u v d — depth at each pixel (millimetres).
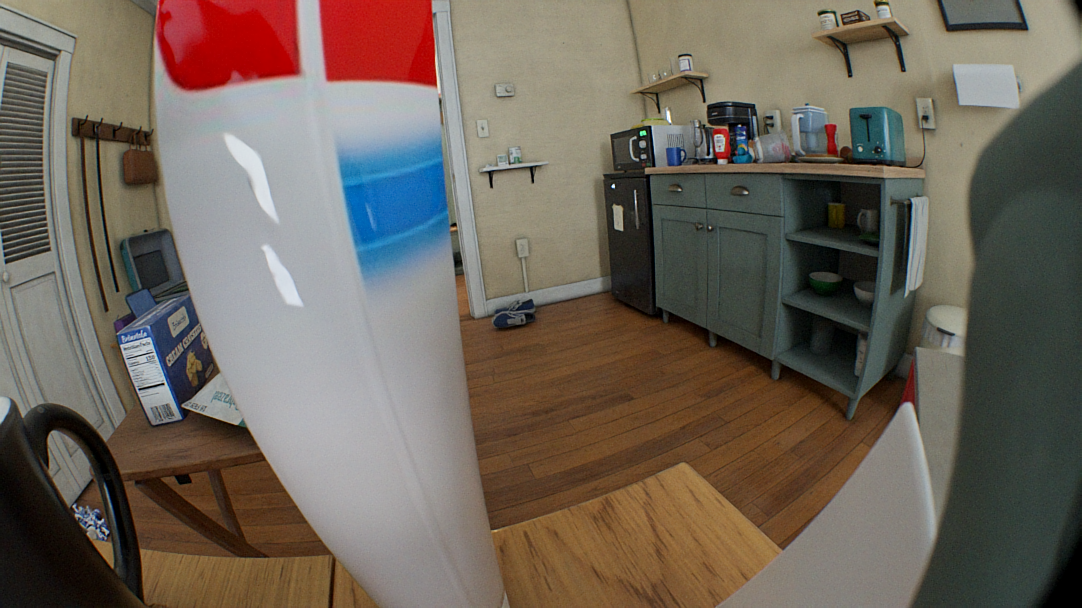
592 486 1029
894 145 750
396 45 61
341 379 53
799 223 1218
